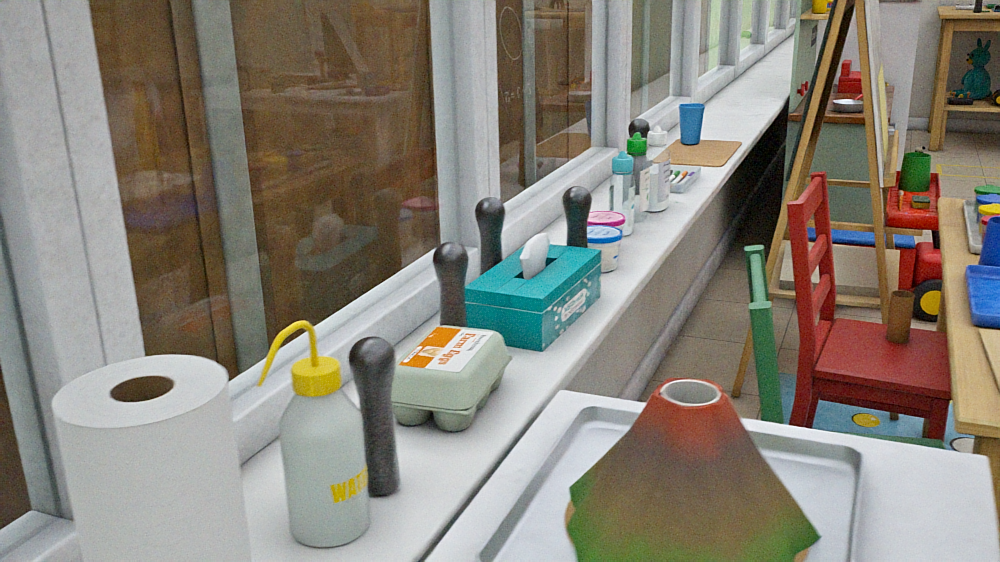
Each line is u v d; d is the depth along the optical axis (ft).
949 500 2.811
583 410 3.251
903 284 9.499
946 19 16.161
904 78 12.041
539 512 2.788
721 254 11.289
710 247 10.785
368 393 2.903
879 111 7.091
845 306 9.869
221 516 2.094
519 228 5.447
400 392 3.392
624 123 7.295
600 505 2.590
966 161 16.061
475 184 4.819
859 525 2.703
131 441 1.923
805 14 9.984
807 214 6.075
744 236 12.299
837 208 10.440
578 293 4.393
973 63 17.081
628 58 7.204
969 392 3.896
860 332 6.612
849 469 2.962
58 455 2.567
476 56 4.632
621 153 5.569
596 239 4.942
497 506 2.841
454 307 3.869
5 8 2.187
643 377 8.045
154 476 1.960
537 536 2.674
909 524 2.701
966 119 18.395
